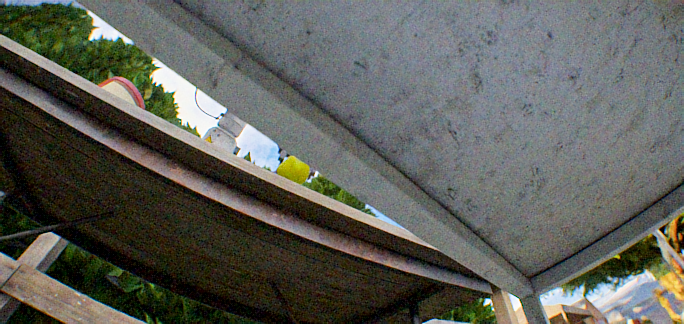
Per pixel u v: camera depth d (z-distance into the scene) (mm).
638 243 4816
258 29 174
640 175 257
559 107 204
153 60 3902
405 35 177
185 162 333
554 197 284
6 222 969
